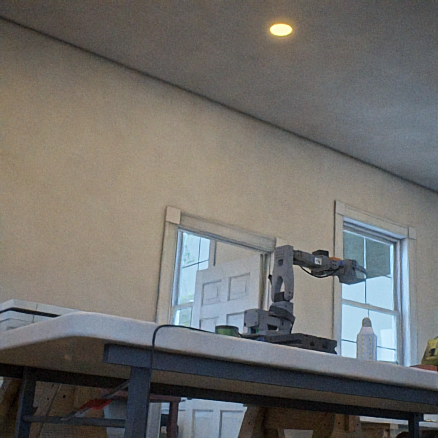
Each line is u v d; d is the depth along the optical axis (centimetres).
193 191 496.8
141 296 452.1
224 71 483.5
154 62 477.9
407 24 414.0
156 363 117.4
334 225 576.4
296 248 545.4
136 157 473.9
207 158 511.5
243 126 540.5
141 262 457.8
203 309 583.2
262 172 541.7
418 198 656.6
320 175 581.0
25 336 125.6
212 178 510.1
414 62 454.4
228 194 515.8
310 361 133.2
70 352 131.1
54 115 443.2
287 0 400.1
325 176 584.4
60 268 422.4
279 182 550.3
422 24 412.8
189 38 446.0
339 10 405.8
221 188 513.1
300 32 430.8
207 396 199.3
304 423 266.9
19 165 421.1
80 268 430.4
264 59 464.6
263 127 553.4
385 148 588.2
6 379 236.6
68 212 434.0
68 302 420.6
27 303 150.4
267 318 158.6
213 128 521.5
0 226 405.4
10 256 405.0
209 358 124.1
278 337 144.8
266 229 530.8
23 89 434.0
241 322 536.4
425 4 393.7
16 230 410.8
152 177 478.2
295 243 545.9
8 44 434.5
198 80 498.2
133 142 475.2
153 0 408.8
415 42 431.8
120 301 442.0
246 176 530.6
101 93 468.4
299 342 140.4
